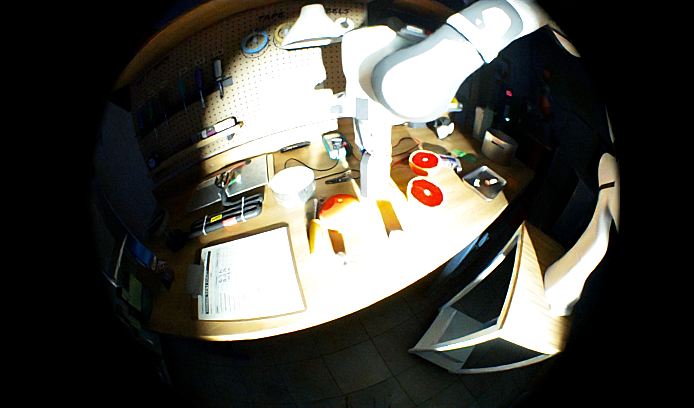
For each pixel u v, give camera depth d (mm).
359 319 996
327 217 424
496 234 597
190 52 293
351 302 305
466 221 437
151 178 482
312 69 626
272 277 336
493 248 1288
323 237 425
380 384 616
